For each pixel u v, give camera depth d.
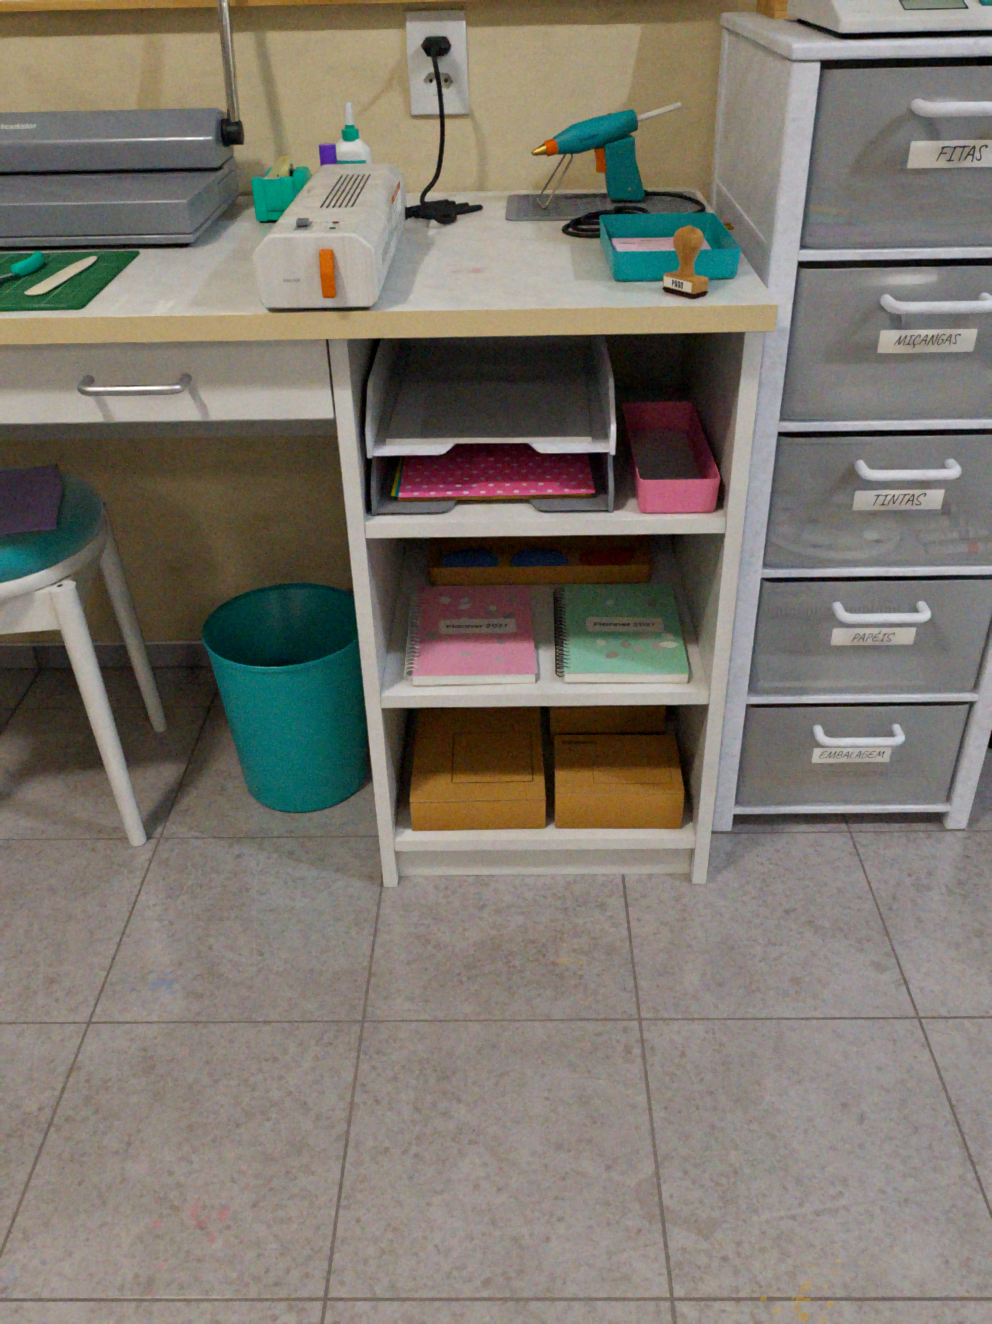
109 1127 1.199
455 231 1.323
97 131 1.373
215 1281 1.060
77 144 1.370
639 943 1.399
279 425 1.677
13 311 1.082
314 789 1.593
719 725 1.344
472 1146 1.172
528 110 1.479
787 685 1.455
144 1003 1.336
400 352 1.459
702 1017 1.303
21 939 1.425
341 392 1.130
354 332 1.068
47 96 1.475
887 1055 1.254
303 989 1.349
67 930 1.436
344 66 1.453
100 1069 1.260
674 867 1.492
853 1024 1.290
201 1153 1.171
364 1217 1.110
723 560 1.227
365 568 1.236
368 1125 1.195
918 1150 1.158
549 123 1.487
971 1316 1.020
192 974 1.372
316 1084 1.238
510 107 1.477
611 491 1.204
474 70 1.454
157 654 1.926
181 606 1.884
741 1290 1.043
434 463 1.303
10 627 1.388
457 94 1.463
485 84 1.463
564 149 1.373
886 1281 1.048
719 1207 1.111
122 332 1.070
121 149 1.372
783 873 1.495
